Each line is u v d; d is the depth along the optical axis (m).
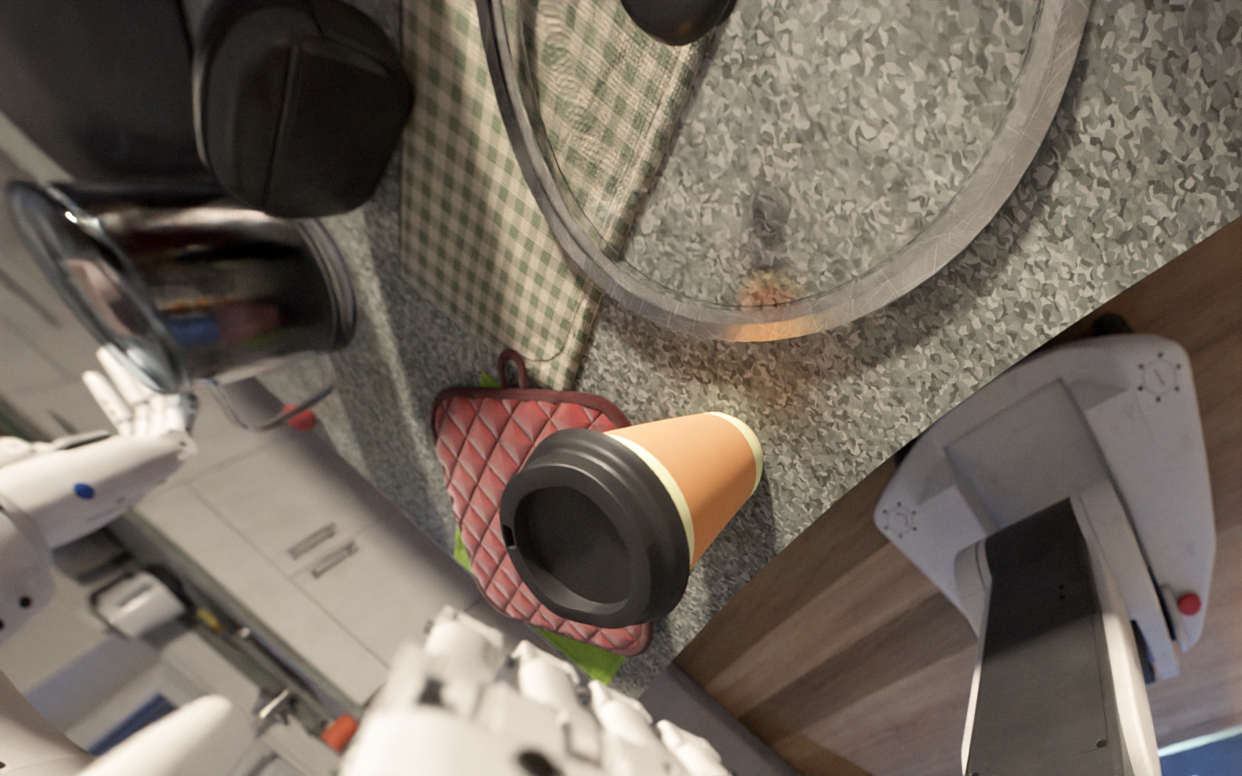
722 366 0.170
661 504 0.130
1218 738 1.229
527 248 0.129
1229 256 0.441
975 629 0.503
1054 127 0.077
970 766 0.311
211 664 0.884
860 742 1.797
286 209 0.086
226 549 0.664
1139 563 0.379
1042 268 0.112
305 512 0.817
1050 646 0.329
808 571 1.274
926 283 0.127
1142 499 0.561
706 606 0.293
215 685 0.890
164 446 0.113
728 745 1.790
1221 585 0.903
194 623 0.841
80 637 0.602
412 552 1.053
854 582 1.261
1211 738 1.239
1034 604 0.377
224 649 0.910
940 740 1.654
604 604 0.166
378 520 0.979
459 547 0.305
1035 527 0.436
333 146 0.075
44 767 0.055
